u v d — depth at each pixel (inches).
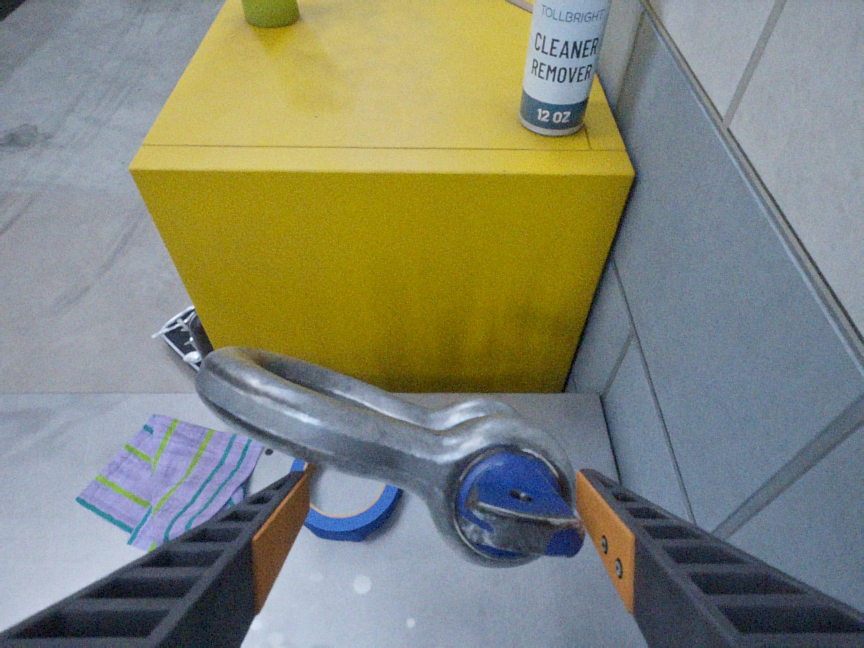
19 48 120.62
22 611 18.33
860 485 9.81
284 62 24.75
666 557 4.10
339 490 21.16
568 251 22.69
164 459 21.30
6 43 121.97
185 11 134.92
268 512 5.08
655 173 18.63
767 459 12.46
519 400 23.90
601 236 22.10
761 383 12.69
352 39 26.37
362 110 22.27
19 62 116.61
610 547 5.10
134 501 20.69
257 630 18.08
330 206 20.82
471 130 21.48
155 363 68.22
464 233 21.90
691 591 3.61
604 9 18.13
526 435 6.49
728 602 3.50
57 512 20.43
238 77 23.78
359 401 8.71
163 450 21.53
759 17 12.85
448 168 19.85
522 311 25.48
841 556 10.25
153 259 79.88
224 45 25.68
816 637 3.12
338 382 8.81
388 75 24.18
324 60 24.95
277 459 21.93
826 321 10.64
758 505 12.80
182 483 20.62
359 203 20.73
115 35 125.74
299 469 20.65
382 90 23.33
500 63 25.10
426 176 19.86
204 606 3.67
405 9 28.74
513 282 24.03
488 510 5.32
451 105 22.66
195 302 24.77
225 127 21.26
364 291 24.35
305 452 5.99
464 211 21.07
